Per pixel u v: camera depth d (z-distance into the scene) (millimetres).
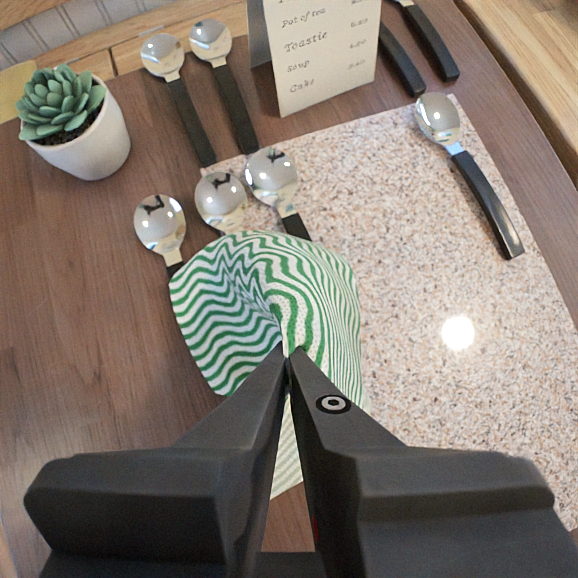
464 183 325
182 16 761
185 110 339
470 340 294
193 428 76
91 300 317
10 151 357
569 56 357
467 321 298
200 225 328
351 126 342
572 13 372
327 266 222
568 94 345
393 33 368
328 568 72
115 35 759
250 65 359
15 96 642
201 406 294
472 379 288
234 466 57
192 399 296
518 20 370
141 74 369
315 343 122
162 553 51
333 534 66
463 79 352
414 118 341
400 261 311
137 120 356
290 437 163
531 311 297
